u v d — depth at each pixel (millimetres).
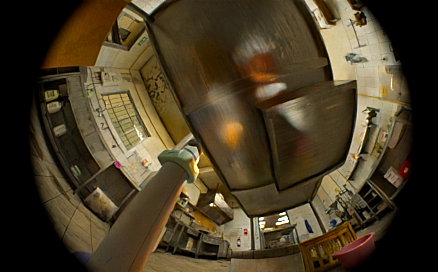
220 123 434
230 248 2527
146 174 1806
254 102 373
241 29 247
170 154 463
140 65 2013
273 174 505
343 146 234
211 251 1878
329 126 221
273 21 202
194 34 274
